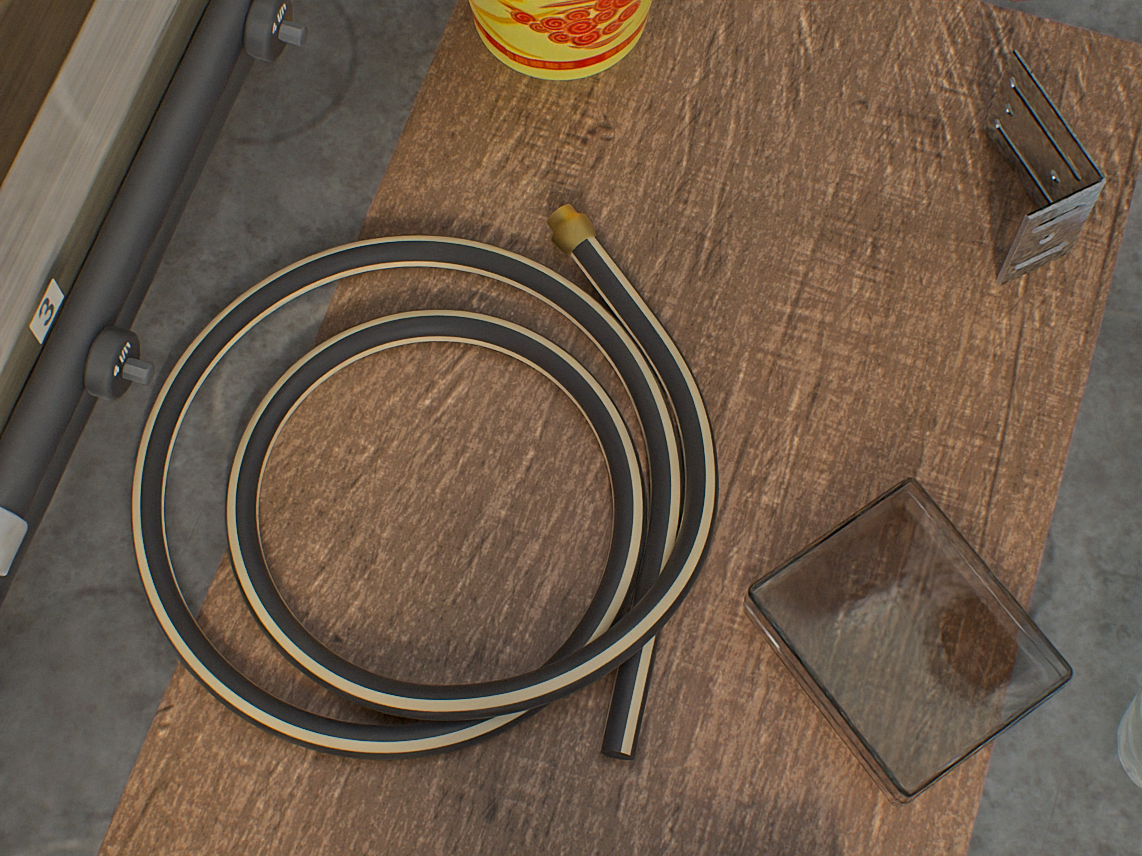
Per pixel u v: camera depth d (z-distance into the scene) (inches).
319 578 31.43
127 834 29.88
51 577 31.51
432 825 29.89
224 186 34.26
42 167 21.83
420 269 33.56
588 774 30.18
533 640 31.01
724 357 32.88
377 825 29.90
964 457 32.15
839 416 32.45
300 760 30.30
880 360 32.83
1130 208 33.94
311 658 30.26
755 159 34.34
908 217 33.87
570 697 30.65
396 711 29.83
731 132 34.56
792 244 33.69
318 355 32.32
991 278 33.41
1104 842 29.74
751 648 30.93
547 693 29.53
